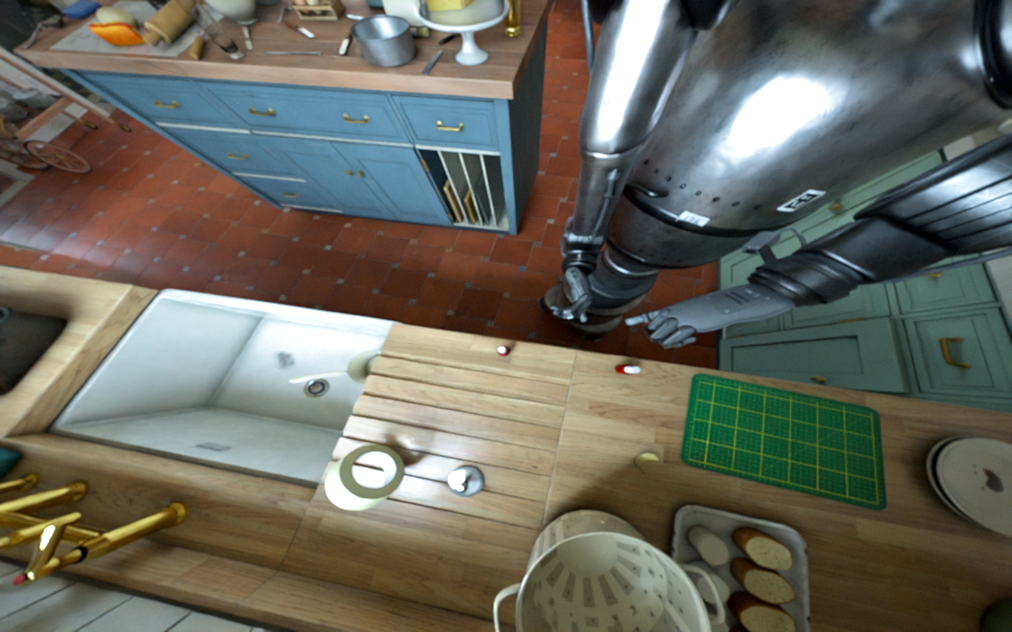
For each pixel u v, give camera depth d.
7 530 0.311
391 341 0.452
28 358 0.448
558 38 2.315
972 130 0.198
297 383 0.689
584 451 0.385
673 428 0.392
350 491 0.280
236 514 0.370
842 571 0.329
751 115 0.217
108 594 0.298
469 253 1.566
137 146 1.985
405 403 0.416
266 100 0.877
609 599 0.308
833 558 0.334
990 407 0.496
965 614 0.313
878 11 0.171
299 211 1.717
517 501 0.366
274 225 1.683
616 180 0.222
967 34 0.161
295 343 0.728
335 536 0.358
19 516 0.323
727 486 0.364
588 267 0.353
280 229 1.670
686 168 0.280
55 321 0.468
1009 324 0.499
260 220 1.700
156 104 0.940
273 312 0.532
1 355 0.424
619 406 0.405
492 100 0.760
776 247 1.057
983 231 0.116
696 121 0.245
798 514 0.351
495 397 0.415
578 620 0.292
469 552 0.347
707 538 0.323
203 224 1.703
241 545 0.358
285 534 0.360
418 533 0.356
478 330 1.396
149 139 2.009
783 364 0.903
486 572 0.340
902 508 0.350
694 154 0.265
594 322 1.041
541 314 1.418
